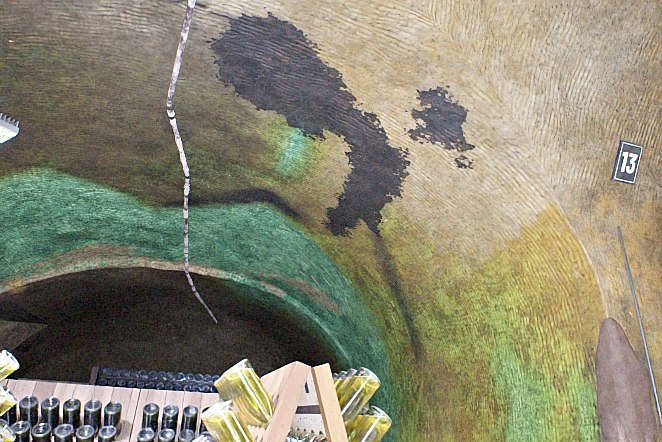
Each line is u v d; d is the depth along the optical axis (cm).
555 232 160.4
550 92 148.0
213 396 268.1
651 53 150.7
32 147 211.9
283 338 475.0
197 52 165.8
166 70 174.2
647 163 163.2
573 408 150.3
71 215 271.0
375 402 320.6
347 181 213.1
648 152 162.6
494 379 193.2
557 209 157.1
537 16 138.3
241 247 321.6
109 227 294.4
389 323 279.2
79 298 392.1
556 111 150.1
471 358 210.3
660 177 165.6
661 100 158.1
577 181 156.2
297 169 221.8
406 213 209.2
